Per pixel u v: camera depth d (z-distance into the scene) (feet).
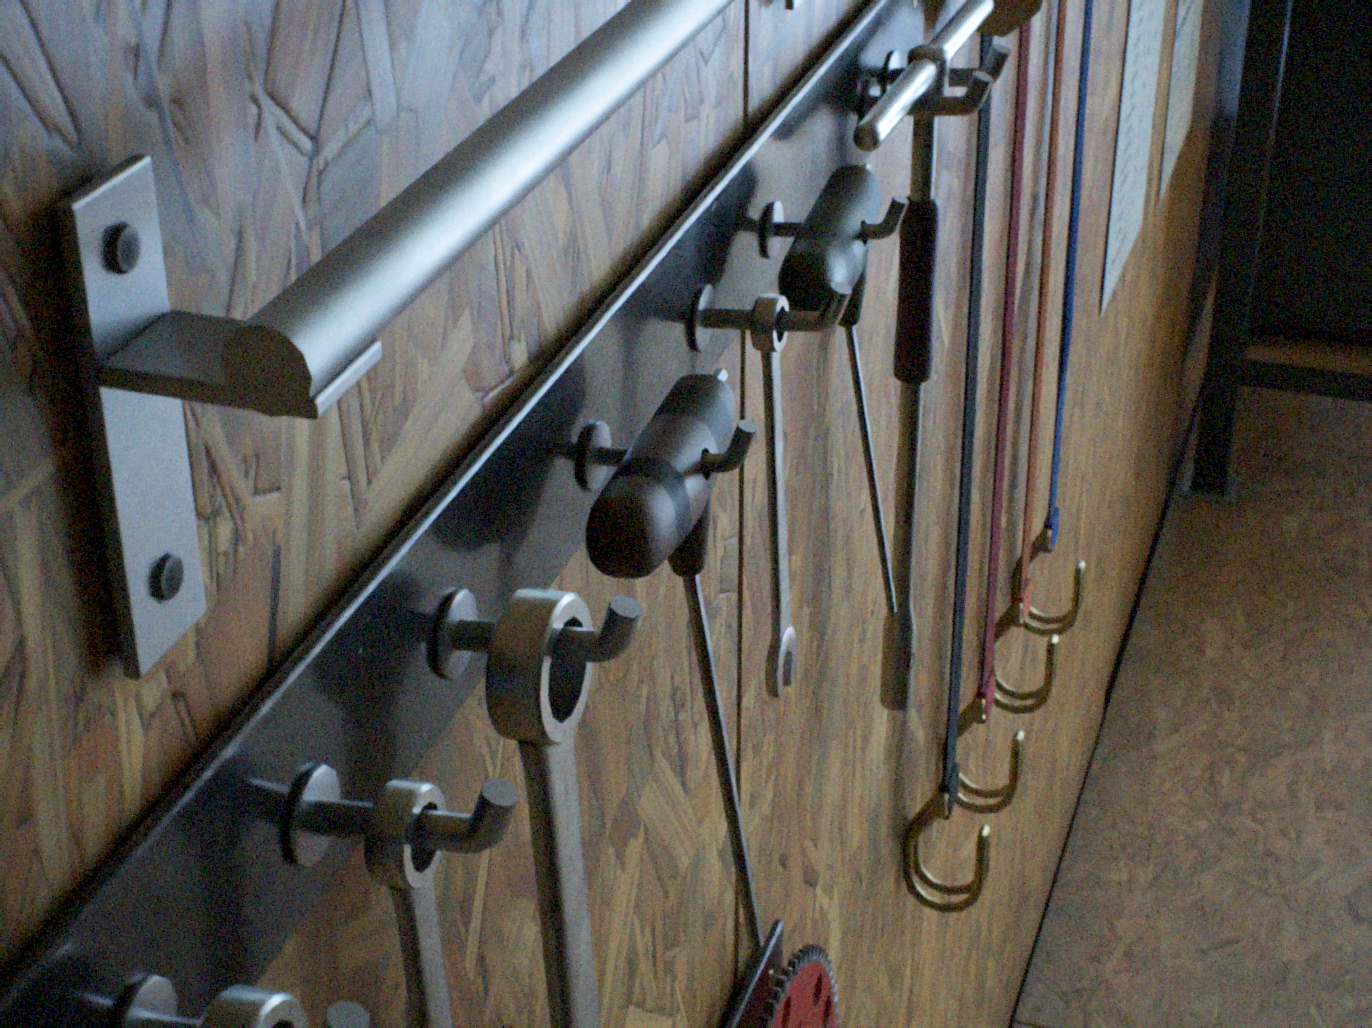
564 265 1.961
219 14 1.329
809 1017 3.136
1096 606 6.752
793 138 2.525
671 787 2.559
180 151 1.310
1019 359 4.547
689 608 2.079
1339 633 7.961
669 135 2.190
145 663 1.323
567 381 1.935
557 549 1.977
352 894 1.720
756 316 2.238
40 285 1.193
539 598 1.731
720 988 2.942
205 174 1.342
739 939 2.989
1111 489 6.645
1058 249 4.833
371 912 1.762
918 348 3.016
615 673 2.286
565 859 1.825
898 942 4.229
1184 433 9.213
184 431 1.364
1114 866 6.828
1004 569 4.800
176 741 1.413
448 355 1.742
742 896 2.250
